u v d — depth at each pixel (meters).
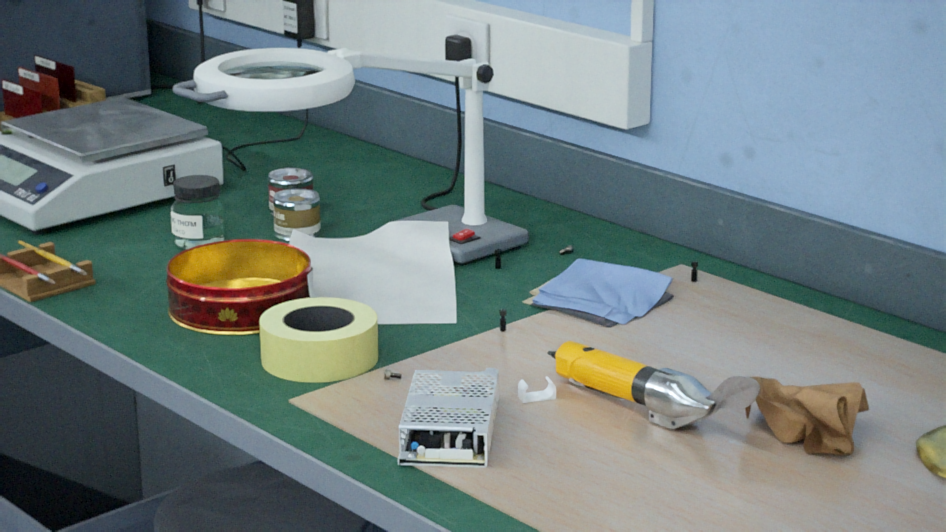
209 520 2.321
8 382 3.084
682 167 2.353
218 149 2.552
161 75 3.209
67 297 2.198
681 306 2.155
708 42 2.270
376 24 2.679
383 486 1.730
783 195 2.237
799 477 1.738
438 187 2.599
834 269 2.180
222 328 2.082
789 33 2.172
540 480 1.734
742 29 2.224
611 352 2.026
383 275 2.263
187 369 1.992
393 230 2.365
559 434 1.829
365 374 1.971
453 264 2.301
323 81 2.047
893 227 2.124
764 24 2.197
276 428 1.851
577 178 2.477
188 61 3.137
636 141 2.404
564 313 2.136
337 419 1.864
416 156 2.728
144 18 3.015
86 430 3.216
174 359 2.019
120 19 2.985
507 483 1.729
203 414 1.926
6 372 3.076
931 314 2.089
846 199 2.166
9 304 2.214
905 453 1.786
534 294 2.193
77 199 2.419
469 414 1.799
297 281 2.105
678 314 2.132
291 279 2.095
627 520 1.659
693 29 2.284
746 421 1.856
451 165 2.671
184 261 2.189
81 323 2.119
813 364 1.992
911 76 2.056
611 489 1.716
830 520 1.658
